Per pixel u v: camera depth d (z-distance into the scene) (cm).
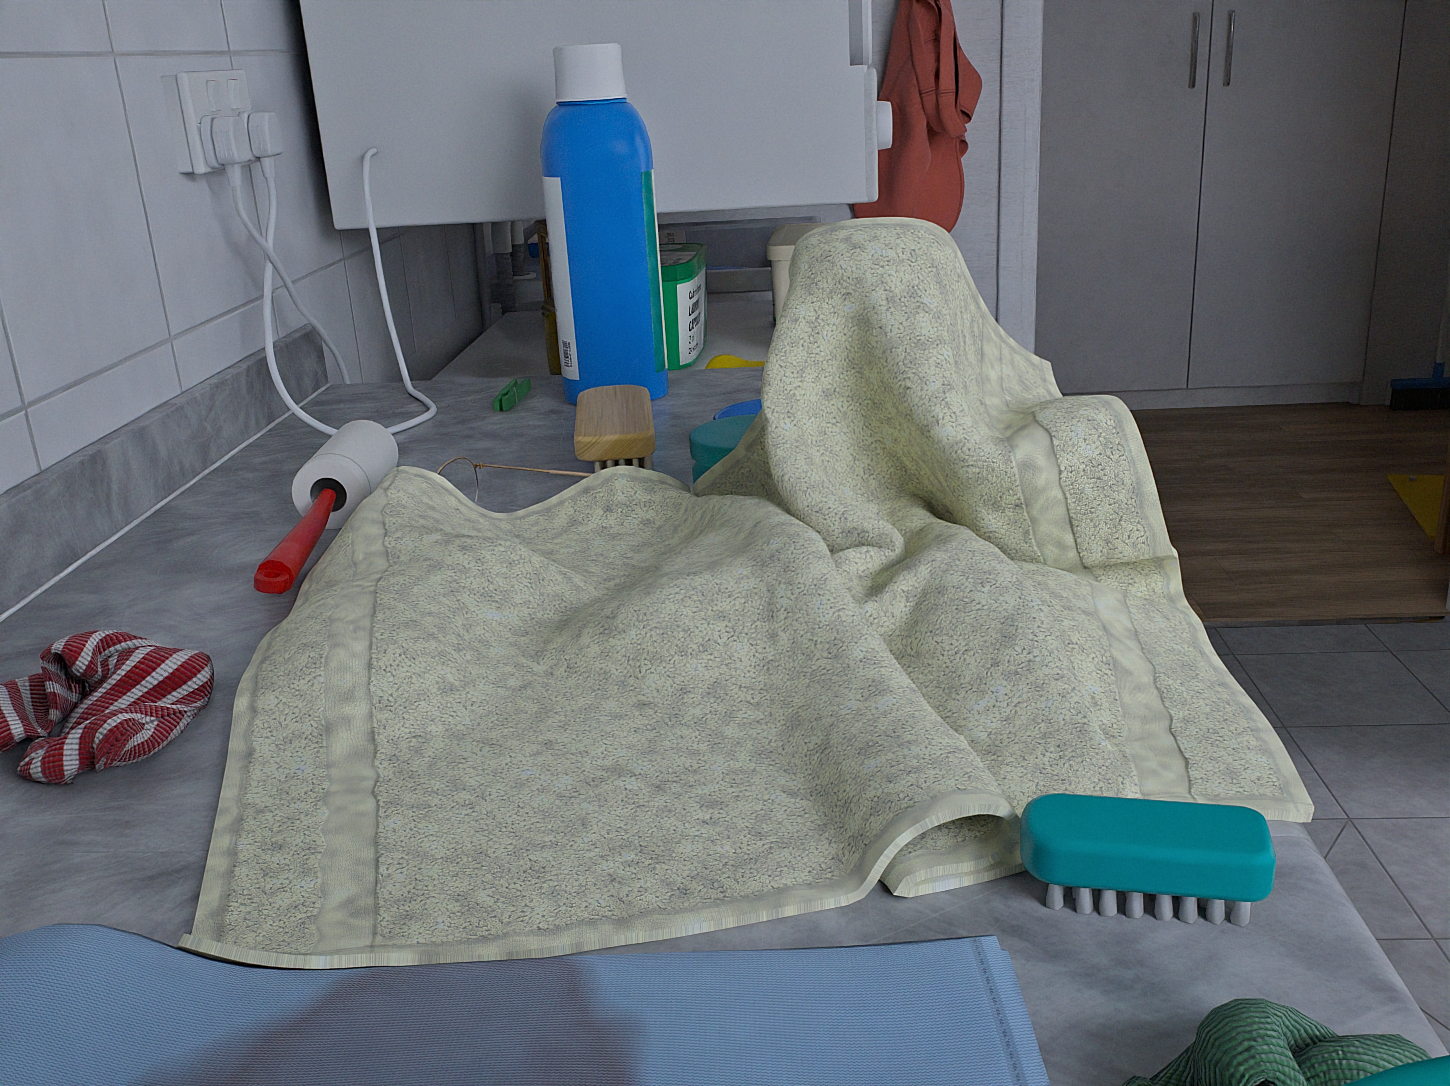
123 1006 39.0
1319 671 255.9
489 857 49.4
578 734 58.0
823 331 70.6
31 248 82.1
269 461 103.8
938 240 70.4
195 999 40.2
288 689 60.1
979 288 251.6
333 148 124.0
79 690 63.9
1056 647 56.2
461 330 182.9
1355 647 264.7
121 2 93.9
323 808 53.3
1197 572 305.3
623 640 63.0
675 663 61.5
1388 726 234.8
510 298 190.1
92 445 87.5
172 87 99.5
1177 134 402.3
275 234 119.6
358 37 120.4
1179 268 416.0
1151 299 419.9
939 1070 36.7
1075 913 45.1
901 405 68.8
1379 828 205.7
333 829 51.8
